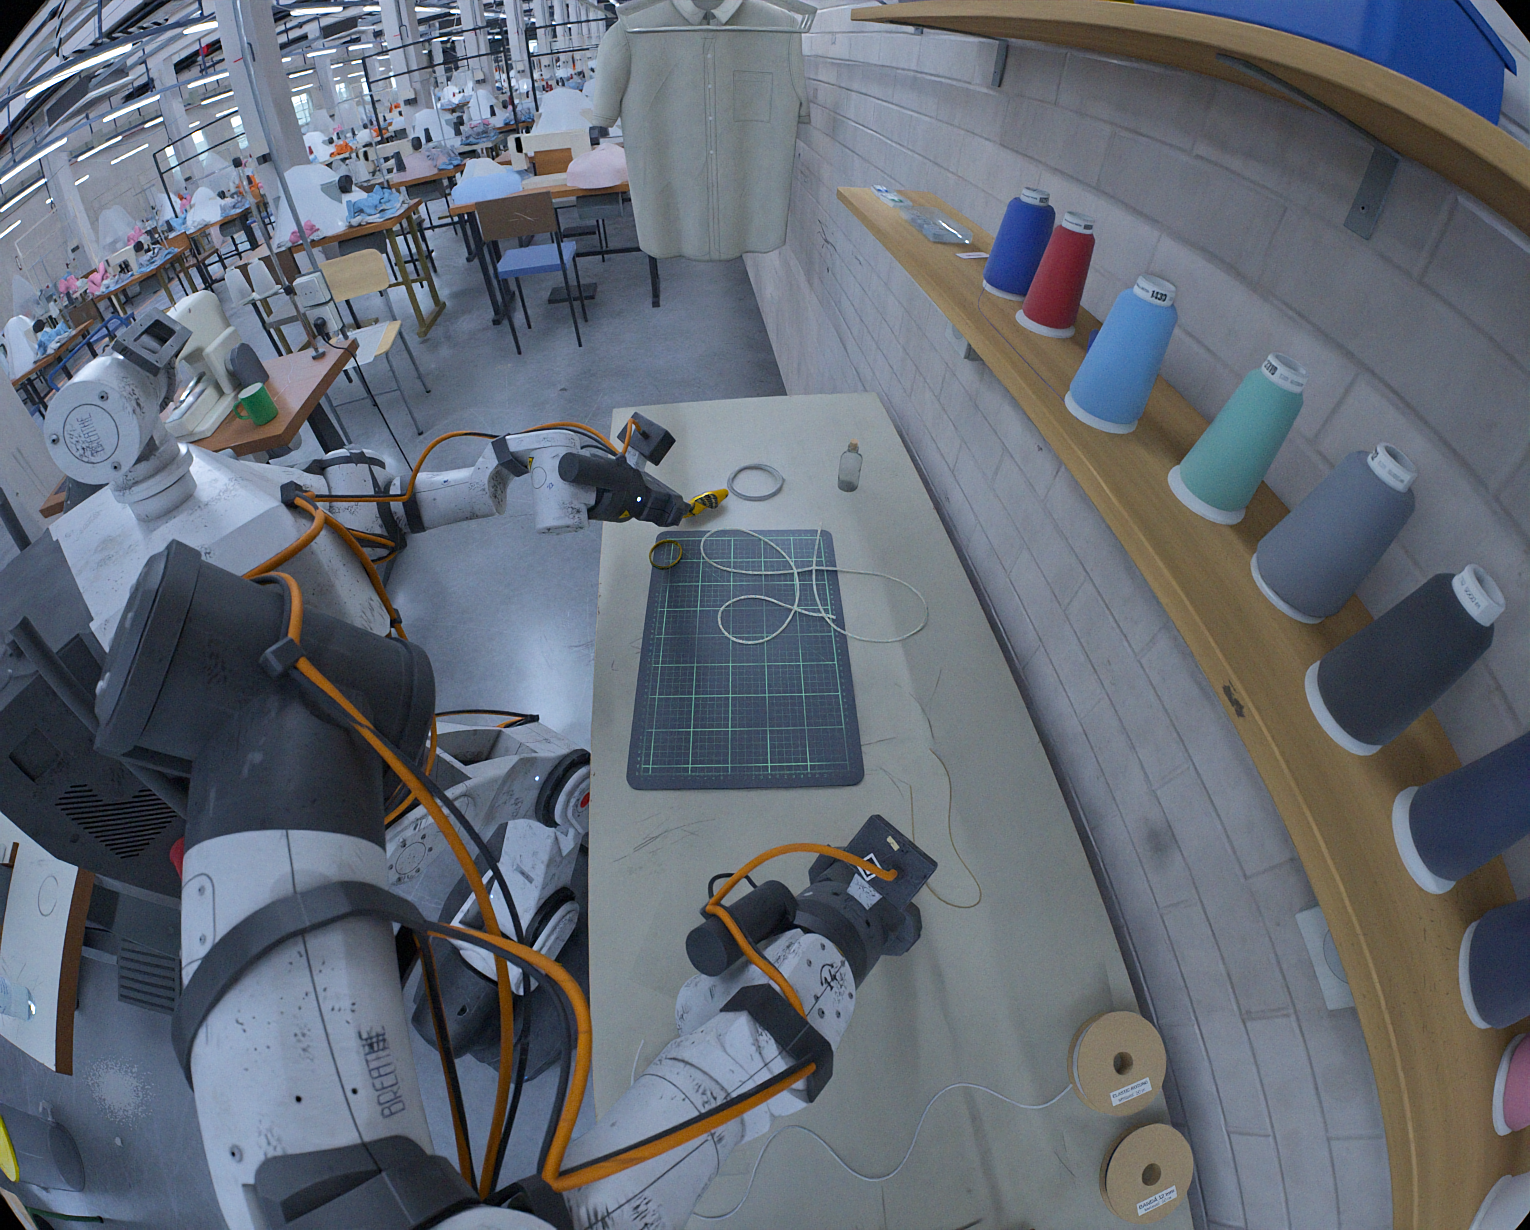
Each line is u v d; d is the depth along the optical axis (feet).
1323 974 0.976
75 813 0.684
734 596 2.773
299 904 0.526
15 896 1.554
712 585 2.813
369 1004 0.539
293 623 0.692
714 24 3.527
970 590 2.846
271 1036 0.428
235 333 4.223
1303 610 0.898
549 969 0.700
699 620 2.678
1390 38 0.281
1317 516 0.823
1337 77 0.382
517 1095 0.737
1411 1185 0.311
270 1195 0.303
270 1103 0.383
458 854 0.792
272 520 0.948
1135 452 1.227
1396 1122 0.400
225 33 6.509
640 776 2.201
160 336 0.852
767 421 3.723
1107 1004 1.691
